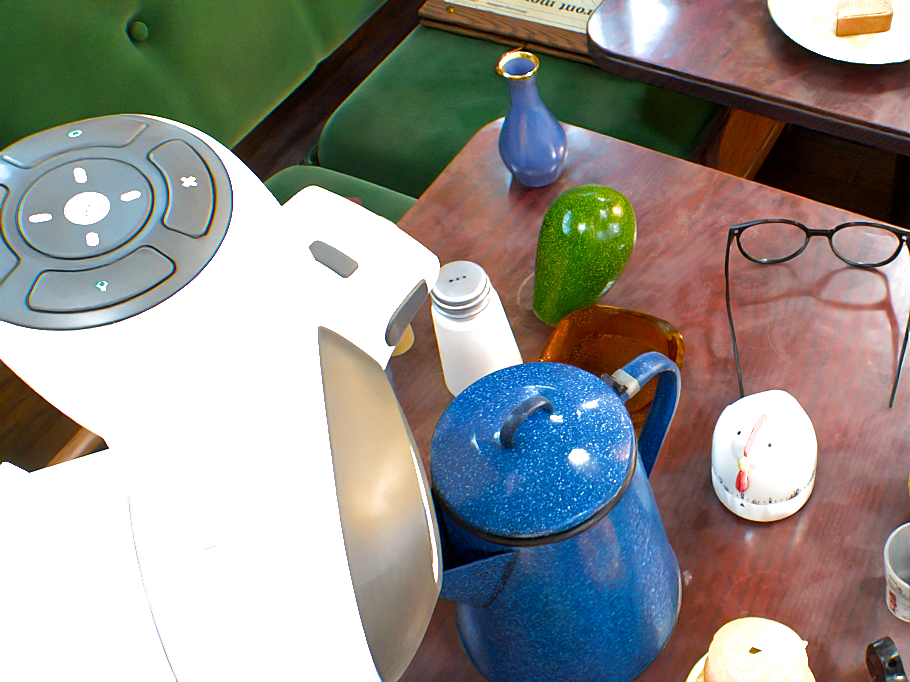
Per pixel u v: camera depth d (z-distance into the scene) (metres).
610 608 0.612
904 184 1.410
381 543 0.310
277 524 0.295
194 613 0.289
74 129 0.304
